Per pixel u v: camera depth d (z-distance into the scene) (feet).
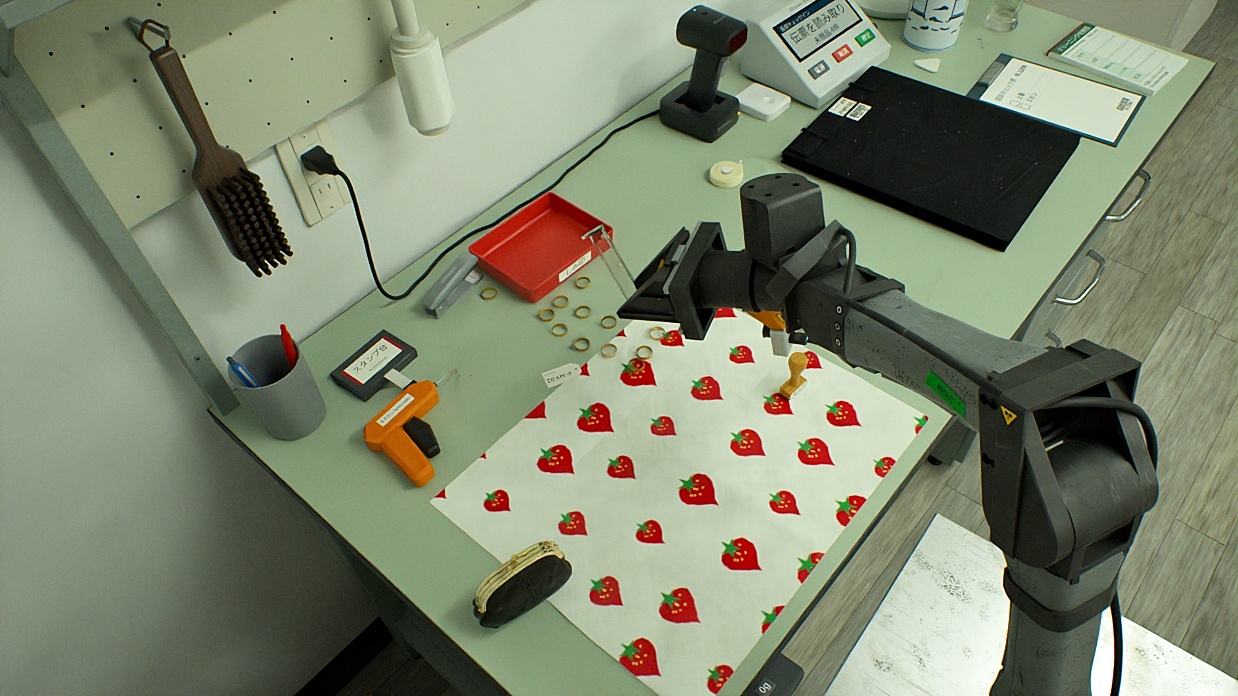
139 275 2.834
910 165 4.094
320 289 3.657
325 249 3.569
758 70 4.695
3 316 2.687
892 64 4.838
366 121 3.405
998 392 1.629
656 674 2.672
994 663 2.736
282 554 4.336
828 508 3.021
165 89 2.623
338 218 3.541
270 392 3.073
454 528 3.045
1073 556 1.698
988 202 3.896
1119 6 8.360
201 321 3.272
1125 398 1.703
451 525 3.053
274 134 2.994
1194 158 8.397
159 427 3.364
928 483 6.170
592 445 3.243
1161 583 5.593
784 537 2.951
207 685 4.389
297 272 3.515
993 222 3.812
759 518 3.001
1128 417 1.703
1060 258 3.773
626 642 2.739
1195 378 6.658
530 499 3.102
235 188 2.759
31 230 2.625
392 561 2.972
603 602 2.834
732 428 3.261
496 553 2.968
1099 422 1.798
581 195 4.214
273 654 4.701
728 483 3.091
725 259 2.618
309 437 3.336
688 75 4.863
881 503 3.026
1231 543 5.749
